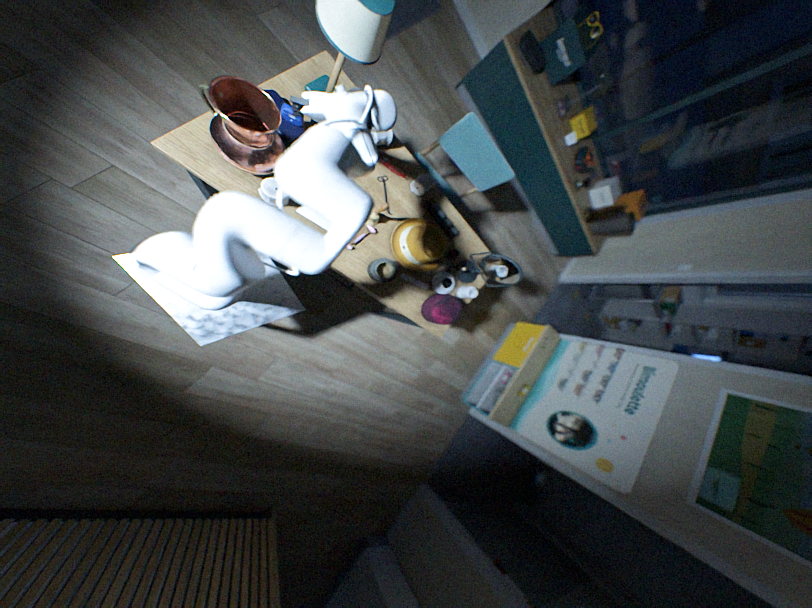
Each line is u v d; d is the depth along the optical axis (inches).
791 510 44.73
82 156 36.65
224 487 54.15
